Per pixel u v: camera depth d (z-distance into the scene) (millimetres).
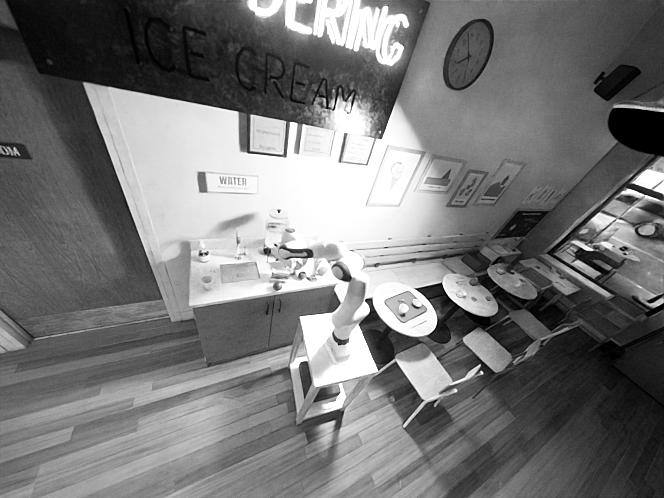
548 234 4020
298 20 1096
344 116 1481
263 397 1859
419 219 2620
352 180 1889
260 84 1201
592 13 1734
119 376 1735
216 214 1622
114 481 1344
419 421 2006
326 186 1828
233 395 1819
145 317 2082
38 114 1043
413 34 1325
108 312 1892
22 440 1379
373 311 2843
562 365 2948
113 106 1066
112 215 1432
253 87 1165
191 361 1934
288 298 1704
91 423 1505
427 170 2118
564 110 2350
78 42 892
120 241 1555
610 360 3251
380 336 2355
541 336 2619
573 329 3609
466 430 2044
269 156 1500
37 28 837
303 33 1134
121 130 1131
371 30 1200
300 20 1099
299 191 1762
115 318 1959
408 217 2514
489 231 3554
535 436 2153
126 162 1223
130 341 1939
